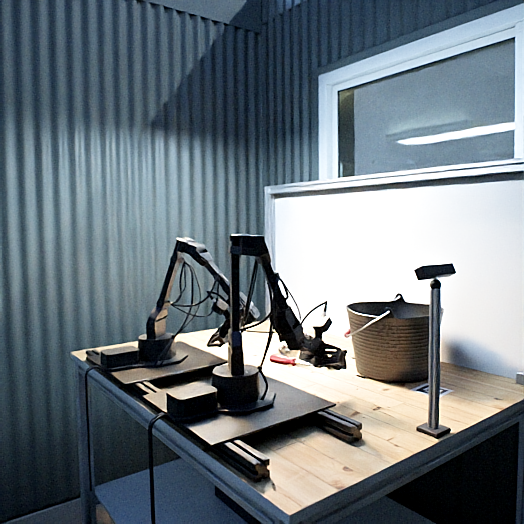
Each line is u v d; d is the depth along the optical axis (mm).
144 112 2484
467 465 1955
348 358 1838
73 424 2325
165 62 2543
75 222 2290
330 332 2247
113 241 2412
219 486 1061
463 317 1703
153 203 2531
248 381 1235
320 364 1352
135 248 2483
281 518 866
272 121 2876
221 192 2786
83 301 2329
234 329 1257
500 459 1836
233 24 2778
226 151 2802
